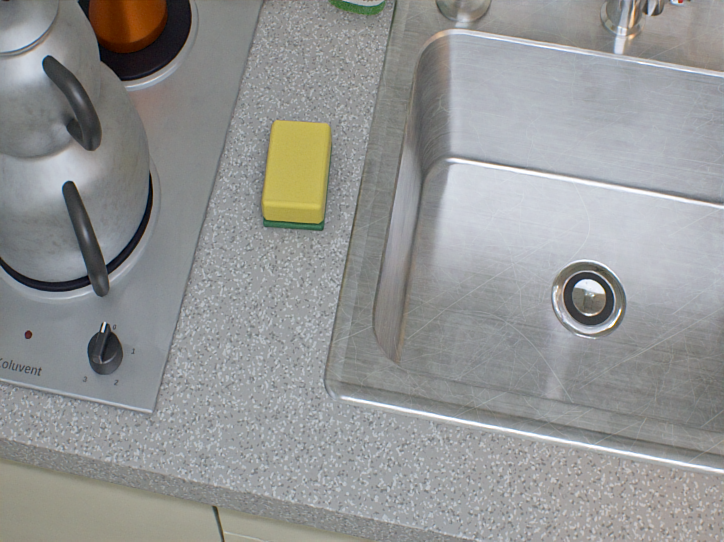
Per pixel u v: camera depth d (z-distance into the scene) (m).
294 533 1.172
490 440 1.047
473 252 1.354
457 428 1.053
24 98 0.969
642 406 1.254
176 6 1.293
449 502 1.018
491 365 1.281
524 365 1.280
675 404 1.254
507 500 1.018
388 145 1.210
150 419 1.061
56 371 1.079
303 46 1.282
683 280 1.332
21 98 0.969
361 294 1.121
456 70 1.326
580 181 1.401
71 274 1.101
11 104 0.971
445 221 1.376
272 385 1.077
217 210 1.175
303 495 1.023
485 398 1.065
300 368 1.085
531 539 1.000
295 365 1.087
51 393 1.073
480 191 1.397
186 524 1.213
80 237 1.004
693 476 1.027
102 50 1.262
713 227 1.367
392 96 1.242
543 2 1.308
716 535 0.999
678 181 1.373
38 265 1.079
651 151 1.350
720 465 1.027
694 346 1.289
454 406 1.060
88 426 1.058
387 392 1.068
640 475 1.028
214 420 1.060
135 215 1.114
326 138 1.176
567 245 1.357
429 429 1.053
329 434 1.052
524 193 1.395
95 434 1.054
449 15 1.293
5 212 1.043
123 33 1.239
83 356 1.087
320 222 1.158
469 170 1.413
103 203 1.064
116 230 1.091
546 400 1.063
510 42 1.285
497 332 1.301
